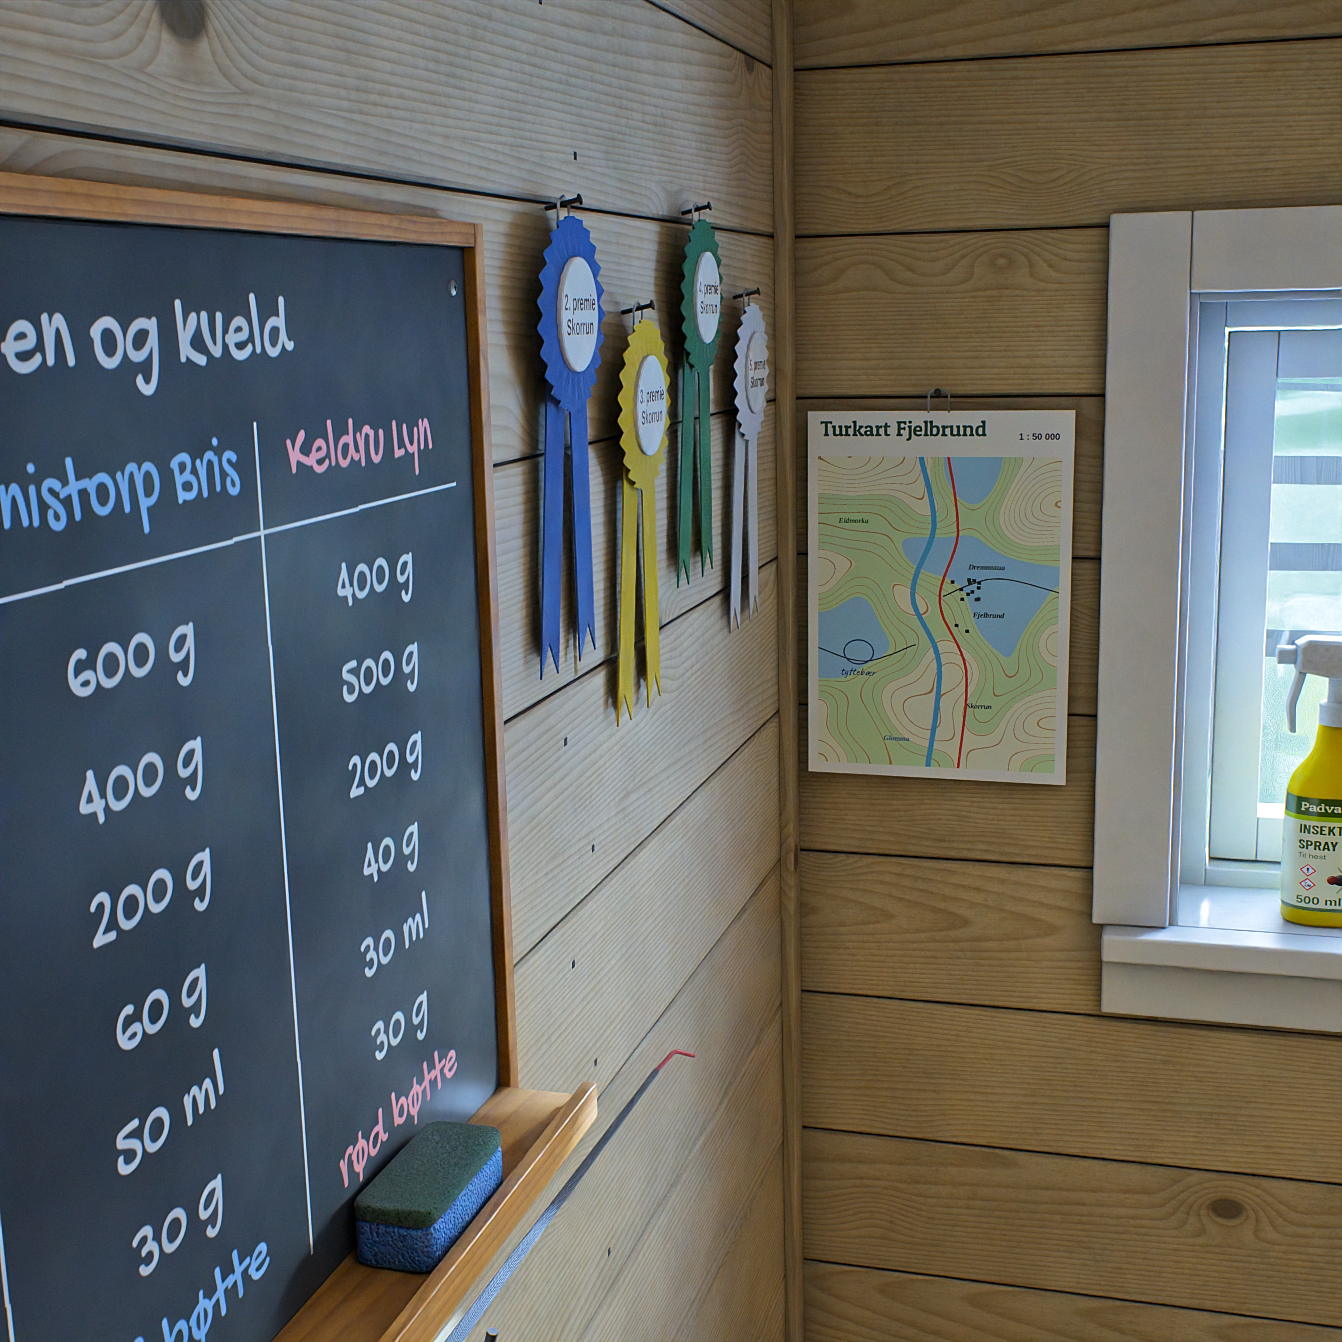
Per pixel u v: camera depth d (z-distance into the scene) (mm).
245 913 710
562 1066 1122
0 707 559
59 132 606
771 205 1584
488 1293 926
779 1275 1772
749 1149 1627
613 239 1163
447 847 903
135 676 630
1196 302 1539
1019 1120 1731
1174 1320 1727
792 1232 1784
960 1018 1728
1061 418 1578
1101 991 1671
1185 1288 1717
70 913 598
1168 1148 1695
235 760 698
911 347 1615
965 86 1559
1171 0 1499
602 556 1163
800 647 1700
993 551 1617
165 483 644
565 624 1099
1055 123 1544
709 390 1363
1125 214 1528
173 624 652
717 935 1487
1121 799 1626
